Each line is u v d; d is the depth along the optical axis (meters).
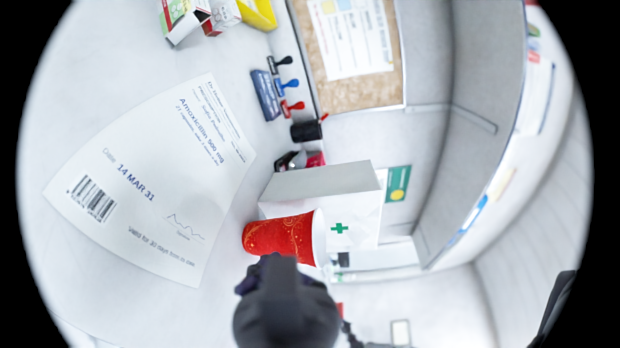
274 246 0.169
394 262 1.641
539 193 0.416
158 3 0.062
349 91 0.427
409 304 1.263
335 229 0.258
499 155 0.218
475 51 0.196
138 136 0.079
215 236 0.148
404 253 1.680
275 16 0.304
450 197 0.465
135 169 0.077
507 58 0.113
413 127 0.469
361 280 1.649
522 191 0.494
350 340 0.410
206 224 0.140
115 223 0.057
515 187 0.496
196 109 0.139
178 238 0.105
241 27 0.221
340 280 0.784
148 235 0.079
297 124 0.453
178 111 0.117
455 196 0.432
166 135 0.105
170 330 0.066
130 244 0.064
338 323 0.052
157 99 0.093
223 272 0.147
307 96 0.451
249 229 0.193
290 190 0.256
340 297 1.616
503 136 0.195
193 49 0.125
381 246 0.997
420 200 0.683
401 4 0.238
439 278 1.331
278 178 0.300
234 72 0.208
